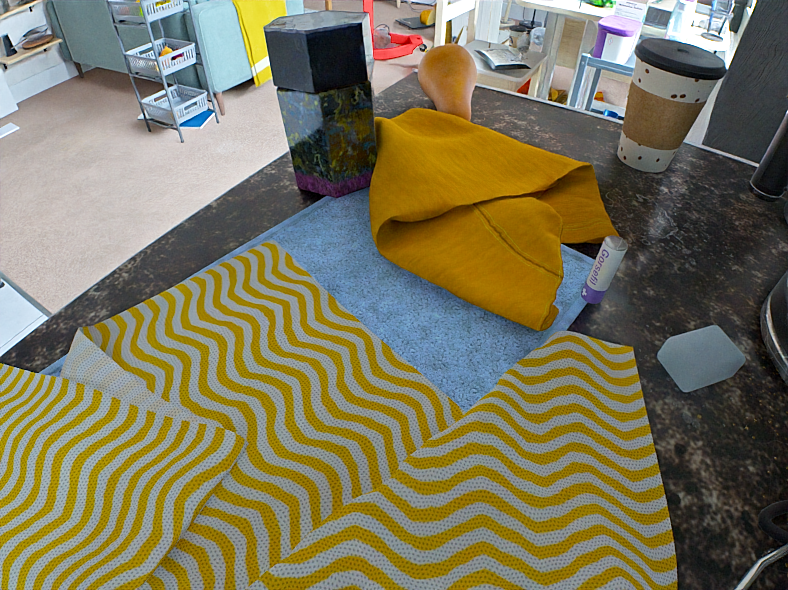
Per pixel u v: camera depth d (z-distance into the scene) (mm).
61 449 218
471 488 206
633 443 237
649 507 213
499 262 323
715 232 370
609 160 447
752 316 303
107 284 317
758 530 203
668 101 374
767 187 399
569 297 308
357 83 330
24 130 2516
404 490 200
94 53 2718
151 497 201
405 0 4498
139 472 214
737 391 260
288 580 163
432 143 398
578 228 357
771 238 367
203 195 1987
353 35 308
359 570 178
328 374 261
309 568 169
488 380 261
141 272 326
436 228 335
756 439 238
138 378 256
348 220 364
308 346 274
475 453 216
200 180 2072
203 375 259
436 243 327
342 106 336
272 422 239
